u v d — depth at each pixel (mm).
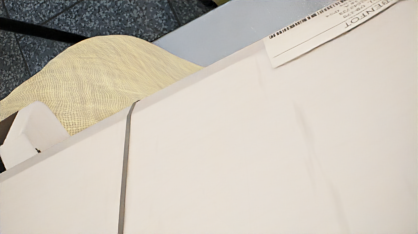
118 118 78
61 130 138
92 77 196
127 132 72
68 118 163
